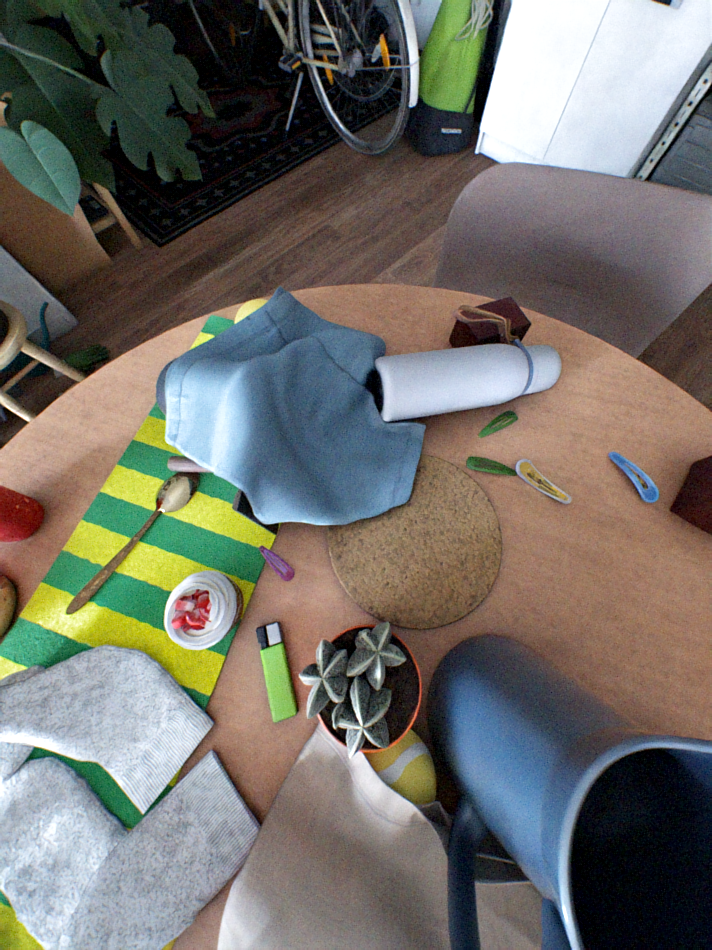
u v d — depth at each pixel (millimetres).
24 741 271
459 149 1817
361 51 1502
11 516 330
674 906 158
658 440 400
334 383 373
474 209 489
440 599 328
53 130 670
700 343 1363
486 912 221
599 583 342
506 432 404
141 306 1447
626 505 371
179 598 296
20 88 617
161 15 1912
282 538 359
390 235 1604
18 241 1271
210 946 250
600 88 1349
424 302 480
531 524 364
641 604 334
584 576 344
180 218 1646
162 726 290
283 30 1639
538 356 373
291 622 330
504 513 368
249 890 211
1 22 577
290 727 299
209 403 317
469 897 187
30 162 641
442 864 239
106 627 326
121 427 409
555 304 579
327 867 222
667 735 137
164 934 231
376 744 221
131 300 1460
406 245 1578
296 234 1608
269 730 298
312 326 442
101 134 725
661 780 185
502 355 357
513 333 405
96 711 288
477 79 1599
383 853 238
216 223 1639
